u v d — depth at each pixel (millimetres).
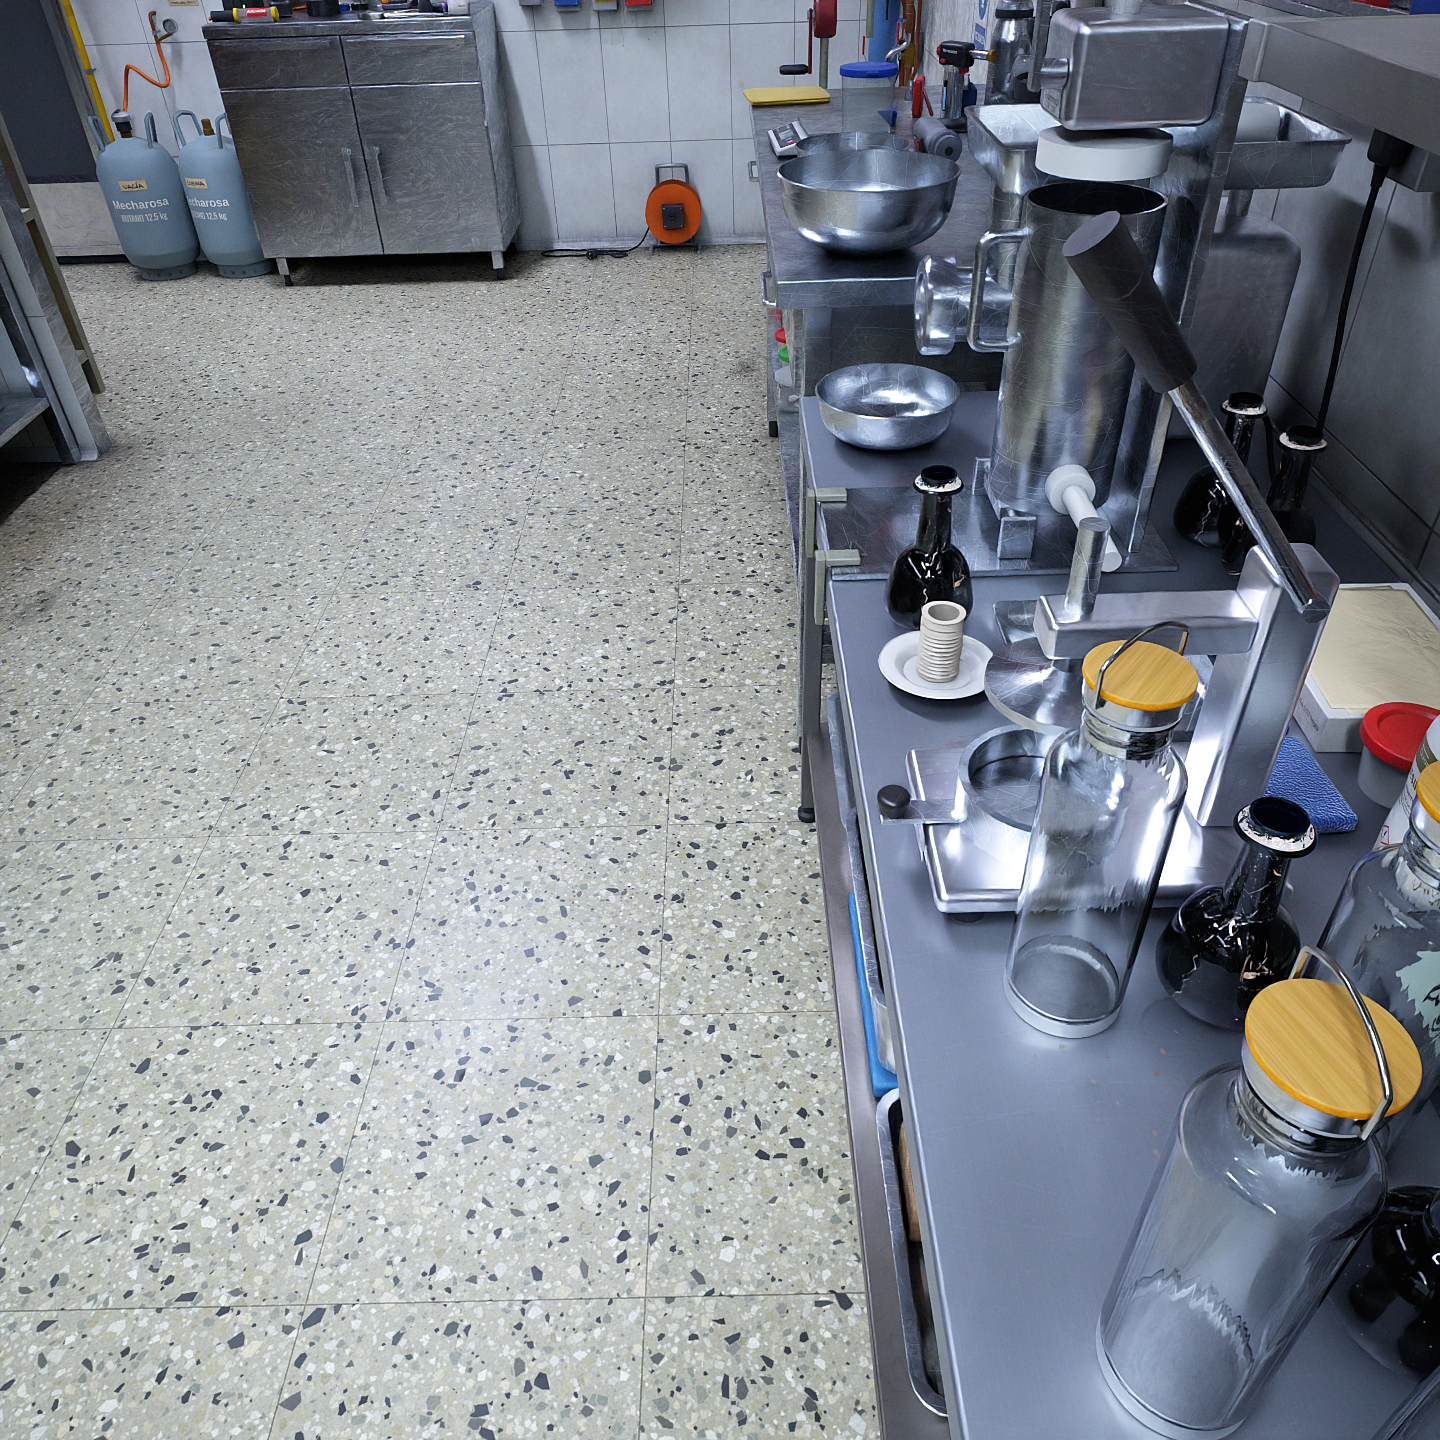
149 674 2342
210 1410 1224
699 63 4369
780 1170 1428
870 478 1297
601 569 2634
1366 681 905
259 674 2332
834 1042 1578
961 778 782
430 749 2120
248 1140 1482
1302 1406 523
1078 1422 520
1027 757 838
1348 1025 390
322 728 2181
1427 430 1079
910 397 1422
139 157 4291
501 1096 1524
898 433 1296
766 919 1762
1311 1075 375
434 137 4081
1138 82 889
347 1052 1587
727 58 4359
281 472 3100
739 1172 1427
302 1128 1493
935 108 2467
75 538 2827
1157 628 544
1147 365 560
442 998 1657
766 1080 1532
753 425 3265
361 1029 1617
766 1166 1432
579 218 4715
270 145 4093
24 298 2944
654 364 3673
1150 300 537
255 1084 1549
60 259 4777
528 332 3952
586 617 2471
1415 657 929
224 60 3926
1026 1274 574
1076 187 1037
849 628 1051
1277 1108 383
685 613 2473
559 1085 1535
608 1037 1595
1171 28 867
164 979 1700
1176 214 984
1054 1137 634
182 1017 1643
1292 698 711
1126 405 1077
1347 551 1137
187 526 2862
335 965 1712
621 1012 1628
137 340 3997
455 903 1807
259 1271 1343
